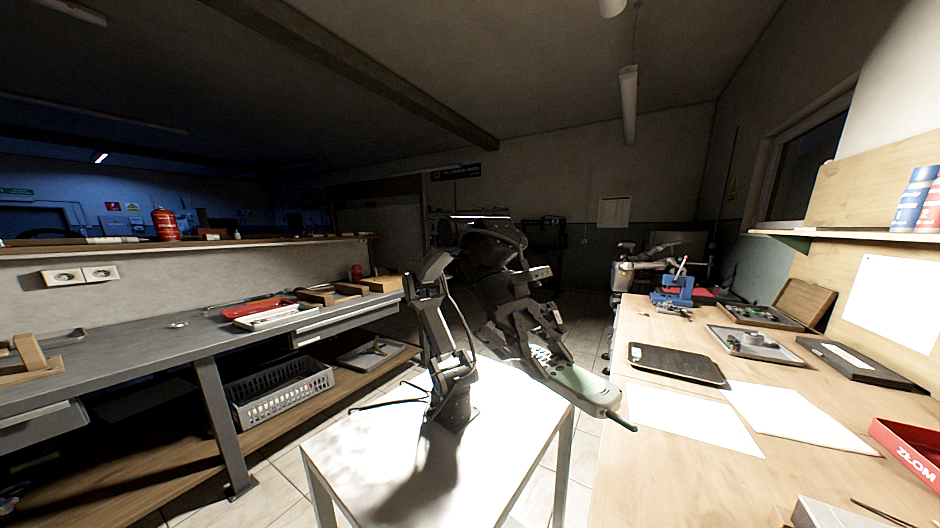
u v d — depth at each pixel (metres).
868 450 0.462
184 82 2.598
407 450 0.455
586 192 3.858
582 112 3.302
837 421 0.531
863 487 0.398
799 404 0.582
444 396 0.505
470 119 3.508
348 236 1.760
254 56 2.206
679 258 1.864
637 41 2.038
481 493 0.381
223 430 0.976
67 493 0.885
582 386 0.266
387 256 2.144
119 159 5.514
